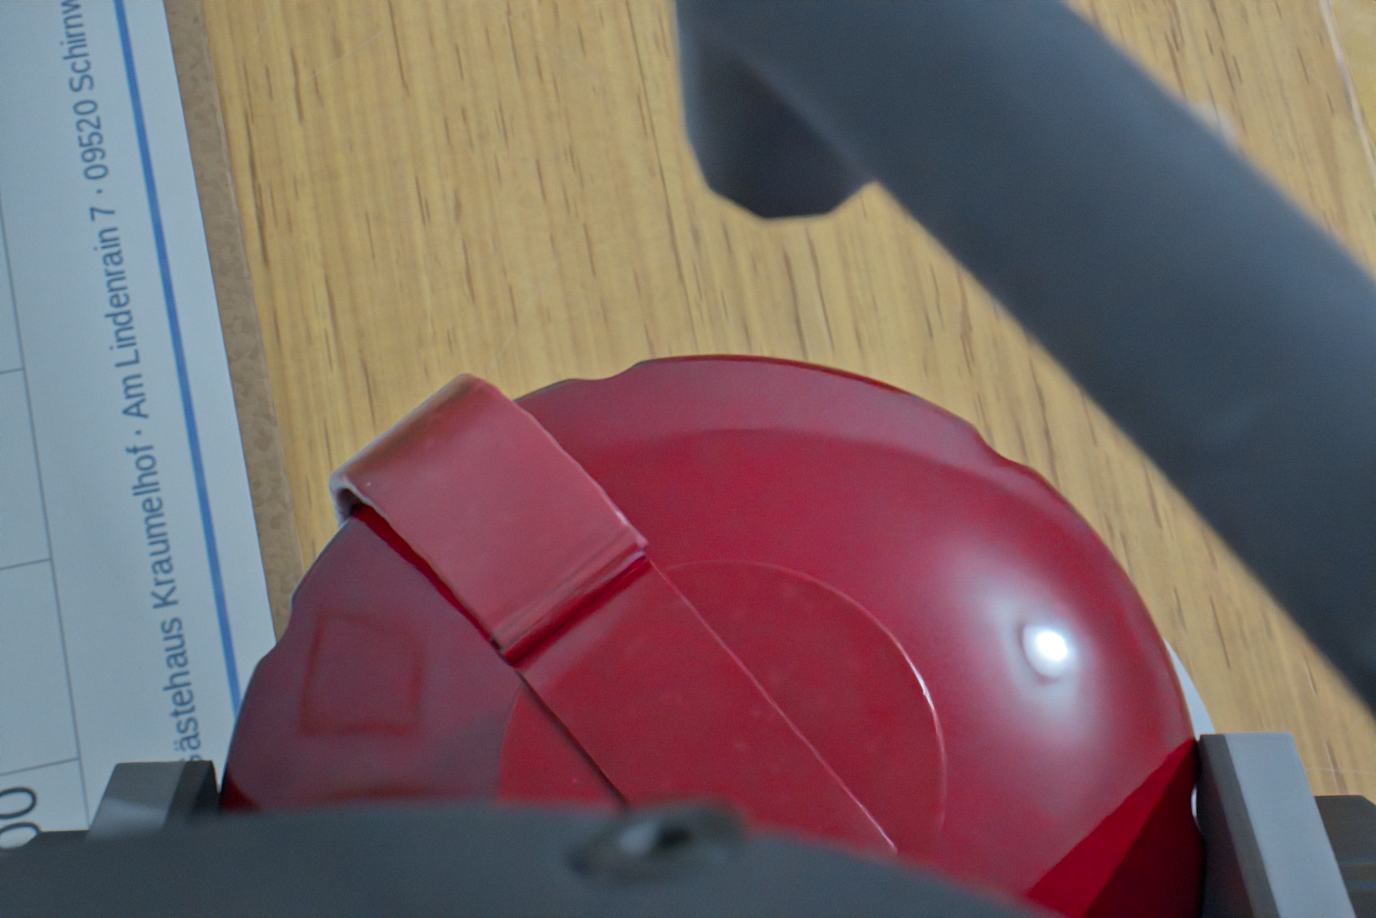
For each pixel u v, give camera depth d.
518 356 0.541
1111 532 0.536
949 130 0.096
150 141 0.548
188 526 0.519
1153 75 0.097
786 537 0.271
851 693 0.256
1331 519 0.084
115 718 0.504
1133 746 0.273
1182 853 0.273
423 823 0.085
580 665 0.254
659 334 0.545
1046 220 0.092
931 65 0.097
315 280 0.544
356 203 0.551
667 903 0.079
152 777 0.268
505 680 0.266
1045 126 0.094
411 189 0.553
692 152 0.131
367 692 0.268
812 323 0.548
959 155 0.095
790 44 0.101
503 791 0.252
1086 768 0.270
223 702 0.507
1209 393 0.087
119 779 0.268
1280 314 0.087
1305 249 0.090
